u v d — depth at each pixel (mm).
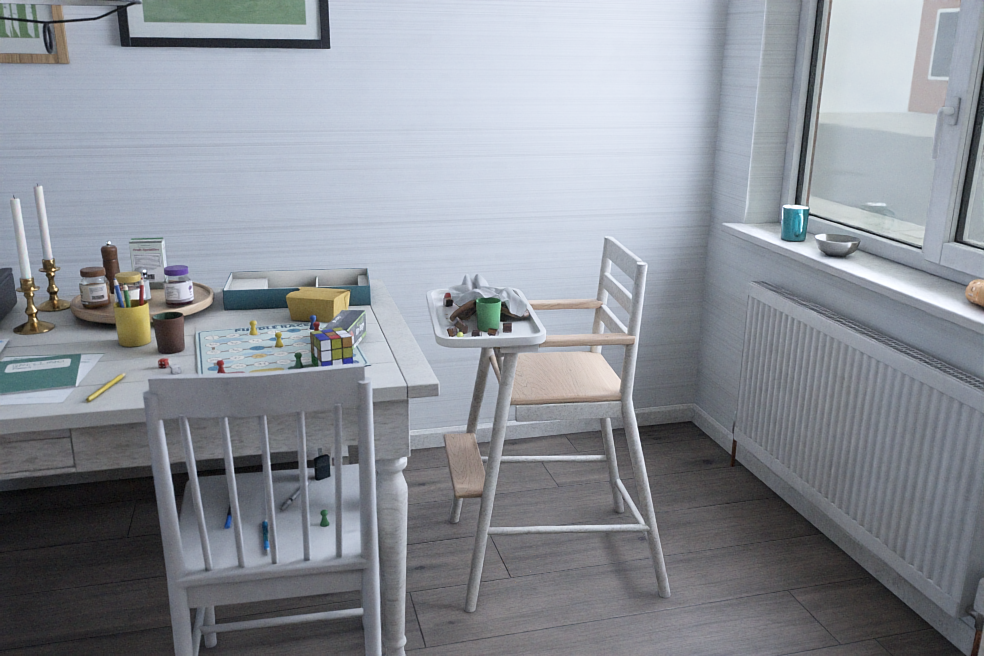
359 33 2853
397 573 2034
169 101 2769
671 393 3559
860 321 2555
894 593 2471
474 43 2956
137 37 2674
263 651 2206
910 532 2279
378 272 3102
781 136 3071
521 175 3132
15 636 2251
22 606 2371
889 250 2608
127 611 2355
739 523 2829
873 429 2393
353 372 1615
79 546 2656
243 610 2365
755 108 3015
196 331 2172
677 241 3366
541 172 3147
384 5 2848
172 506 1647
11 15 2583
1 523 2777
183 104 2781
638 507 2920
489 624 2320
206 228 2910
